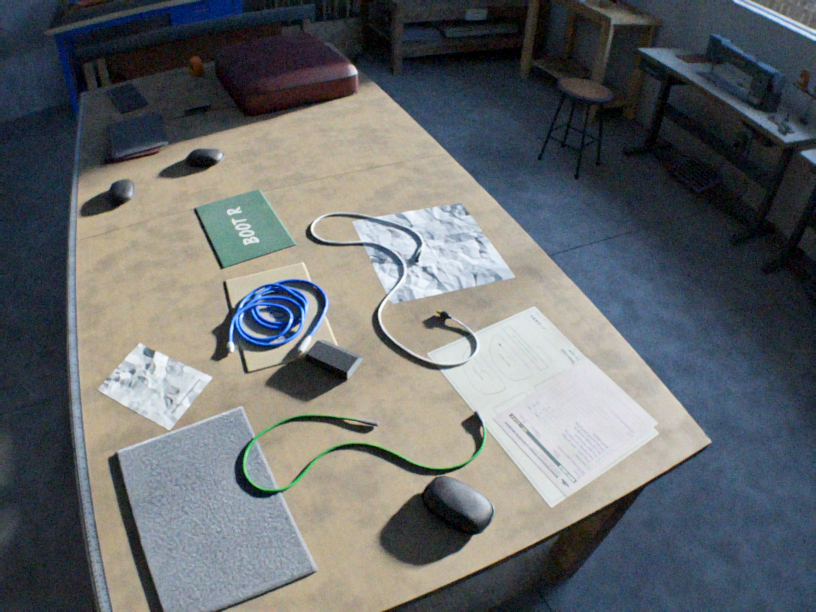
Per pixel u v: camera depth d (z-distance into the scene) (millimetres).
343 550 904
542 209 3142
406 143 1865
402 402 1128
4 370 2154
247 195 1615
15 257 2694
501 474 1020
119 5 3331
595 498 985
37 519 1697
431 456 1043
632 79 3937
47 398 2075
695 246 2991
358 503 969
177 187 1643
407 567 888
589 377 1189
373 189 1658
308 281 1353
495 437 1077
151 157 1772
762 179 2950
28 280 2569
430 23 4645
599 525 1315
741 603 1578
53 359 2222
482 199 1646
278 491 968
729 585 1632
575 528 1431
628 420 1111
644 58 3167
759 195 3277
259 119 1967
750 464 1988
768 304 2677
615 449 1061
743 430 2108
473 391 1154
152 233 1480
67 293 1300
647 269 2817
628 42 3923
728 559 1704
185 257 1413
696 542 1762
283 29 4082
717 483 1933
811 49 2558
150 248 1435
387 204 1606
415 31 4431
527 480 1012
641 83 3903
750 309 2641
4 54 3583
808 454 2008
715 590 1624
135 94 2140
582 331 1286
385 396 1137
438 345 1239
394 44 4232
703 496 1895
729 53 2769
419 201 1623
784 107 2814
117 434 1031
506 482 1008
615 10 3500
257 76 1969
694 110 3575
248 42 2250
